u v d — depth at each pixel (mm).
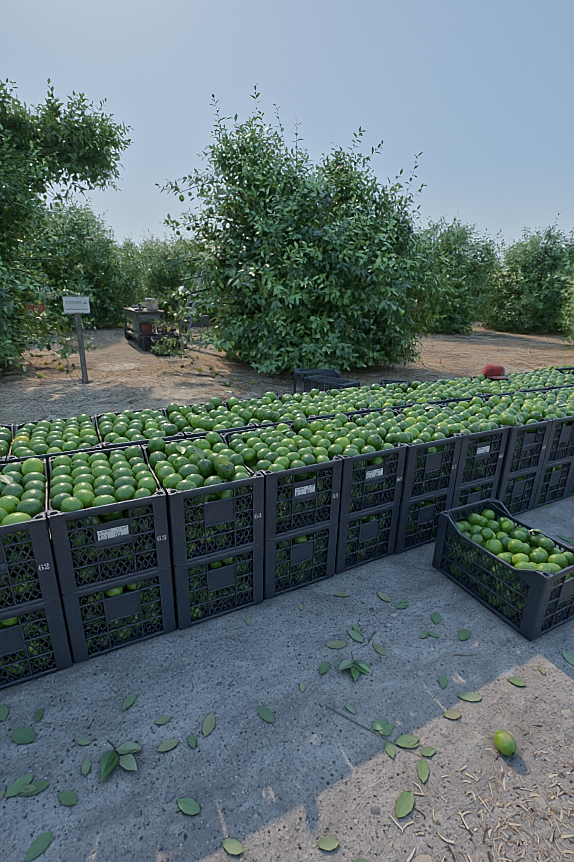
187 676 1428
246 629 1636
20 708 1296
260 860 961
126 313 9772
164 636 1591
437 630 1653
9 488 1405
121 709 1308
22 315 6725
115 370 6532
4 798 1060
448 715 1312
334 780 1130
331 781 1128
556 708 1340
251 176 5809
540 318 14602
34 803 1053
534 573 1554
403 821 1041
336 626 1665
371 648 1563
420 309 6892
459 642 1598
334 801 1082
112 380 5836
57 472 1569
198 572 1622
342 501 1847
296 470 1672
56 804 1053
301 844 992
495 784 1124
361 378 6412
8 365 6667
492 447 2288
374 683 1420
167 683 1401
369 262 6131
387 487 1976
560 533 2352
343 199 6631
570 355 9590
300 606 1761
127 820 1025
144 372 6440
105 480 1502
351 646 1571
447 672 1469
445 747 1219
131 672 1436
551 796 1094
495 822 1039
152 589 1527
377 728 1267
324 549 1874
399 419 2328
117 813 1040
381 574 1978
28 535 1262
